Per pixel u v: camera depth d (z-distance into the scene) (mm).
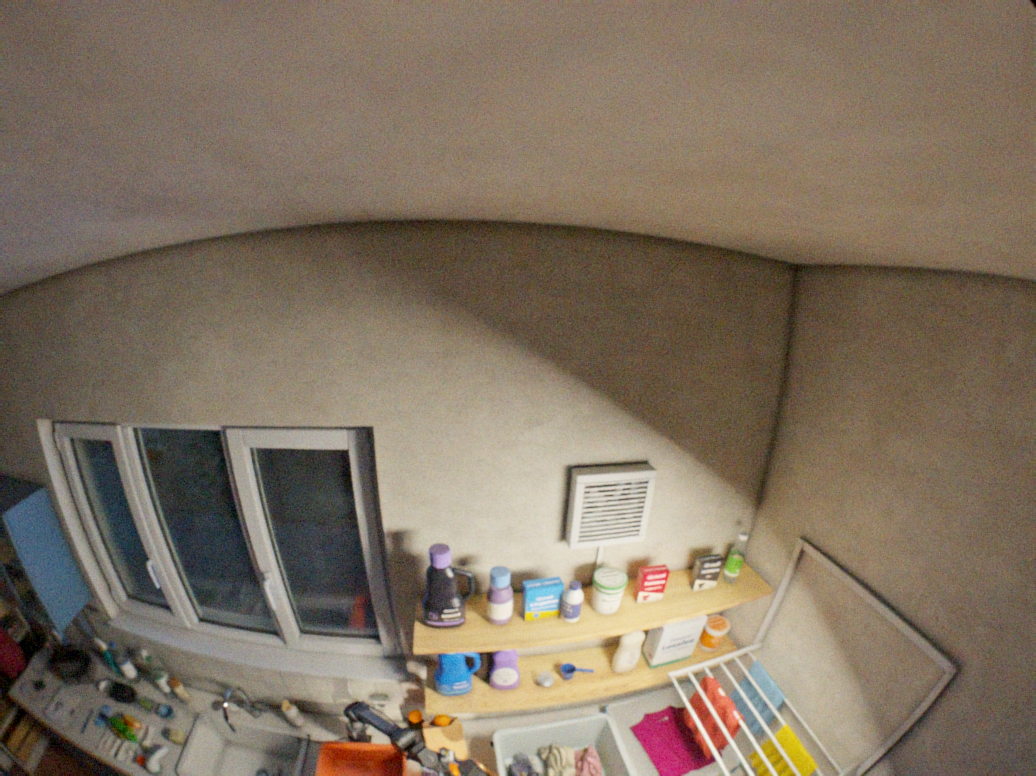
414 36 206
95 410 920
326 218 853
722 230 827
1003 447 398
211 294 917
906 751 388
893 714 503
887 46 101
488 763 1219
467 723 1428
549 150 457
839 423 967
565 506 1216
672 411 1186
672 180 525
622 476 1148
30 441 874
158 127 240
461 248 991
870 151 246
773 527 1244
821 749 701
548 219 935
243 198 573
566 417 1142
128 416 950
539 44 220
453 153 475
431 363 1055
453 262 998
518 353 1079
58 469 980
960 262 443
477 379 1082
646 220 846
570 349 1095
